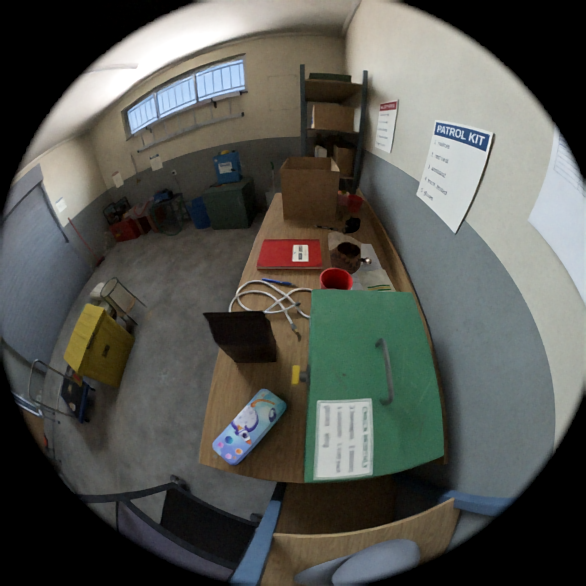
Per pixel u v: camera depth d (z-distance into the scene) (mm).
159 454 683
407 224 613
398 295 420
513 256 173
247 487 646
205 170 2186
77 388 663
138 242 2498
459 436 217
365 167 1047
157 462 629
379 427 234
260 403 375
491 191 199
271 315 588
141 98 936
